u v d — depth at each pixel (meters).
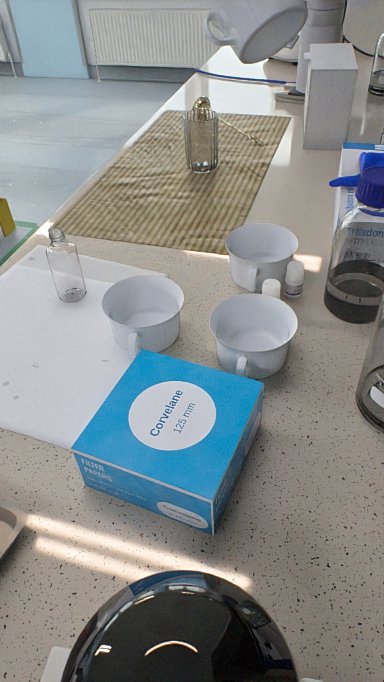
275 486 0.474
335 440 0.509
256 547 0.432
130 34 4.149
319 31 1.117
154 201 0.901
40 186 3.011
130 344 0.567
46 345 0.633
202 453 0.429
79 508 0.467
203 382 0.489
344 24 1.827
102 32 4.206
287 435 0.516
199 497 0.402
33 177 3.108
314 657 0.370
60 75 4.651
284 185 0.923
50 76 4.686
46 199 2.883
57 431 0.533
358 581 0.408
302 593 0.403
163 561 0.427
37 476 0.495
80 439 0.446
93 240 0.815
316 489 0.470
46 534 0.450
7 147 3.486
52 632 0.391
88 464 0.447
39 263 0.771
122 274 0.740
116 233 0.826
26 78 4.710
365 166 0.707
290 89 1.291
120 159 1.043
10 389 0.581
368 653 0.370
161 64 4.231
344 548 0.428
